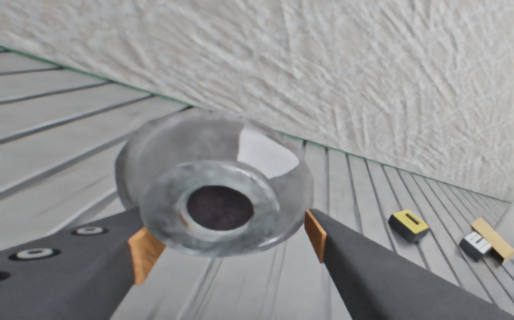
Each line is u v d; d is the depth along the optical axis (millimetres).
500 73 621
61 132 247
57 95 291
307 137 544
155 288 172
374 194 503
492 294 372
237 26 391
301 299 219
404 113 593
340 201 395
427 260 368
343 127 560
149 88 397
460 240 483
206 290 198
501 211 836
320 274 253
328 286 256
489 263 457
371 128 586
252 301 197
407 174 691
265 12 393
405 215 409
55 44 331
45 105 268
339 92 510
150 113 352
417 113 606
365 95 533
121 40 353
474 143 738
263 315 202
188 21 367
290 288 223
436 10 481
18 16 305
